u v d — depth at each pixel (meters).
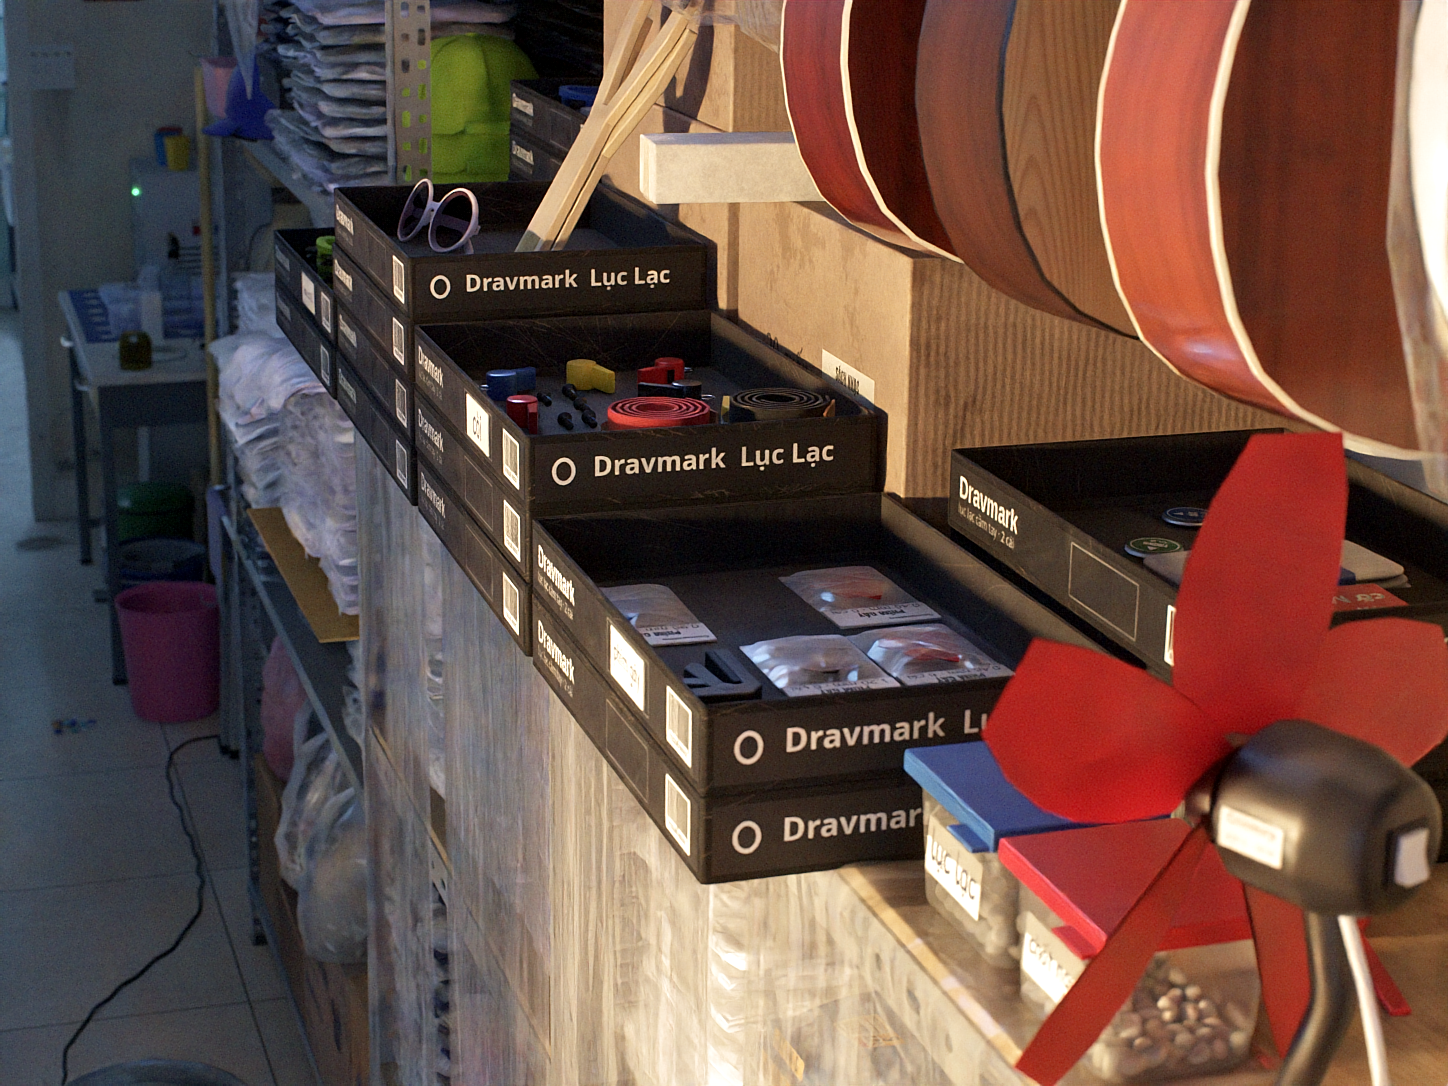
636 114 2.134
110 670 6.260
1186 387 1.818
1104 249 1.301
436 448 2.004
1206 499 1.763
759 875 1.407
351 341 2.364
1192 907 1.178
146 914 4.921
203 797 5.491
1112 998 1.009
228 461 5.351
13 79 7.129
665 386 1.988
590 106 2.725
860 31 1.467
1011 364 1.773
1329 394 1.106
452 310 2.080
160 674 5.873
